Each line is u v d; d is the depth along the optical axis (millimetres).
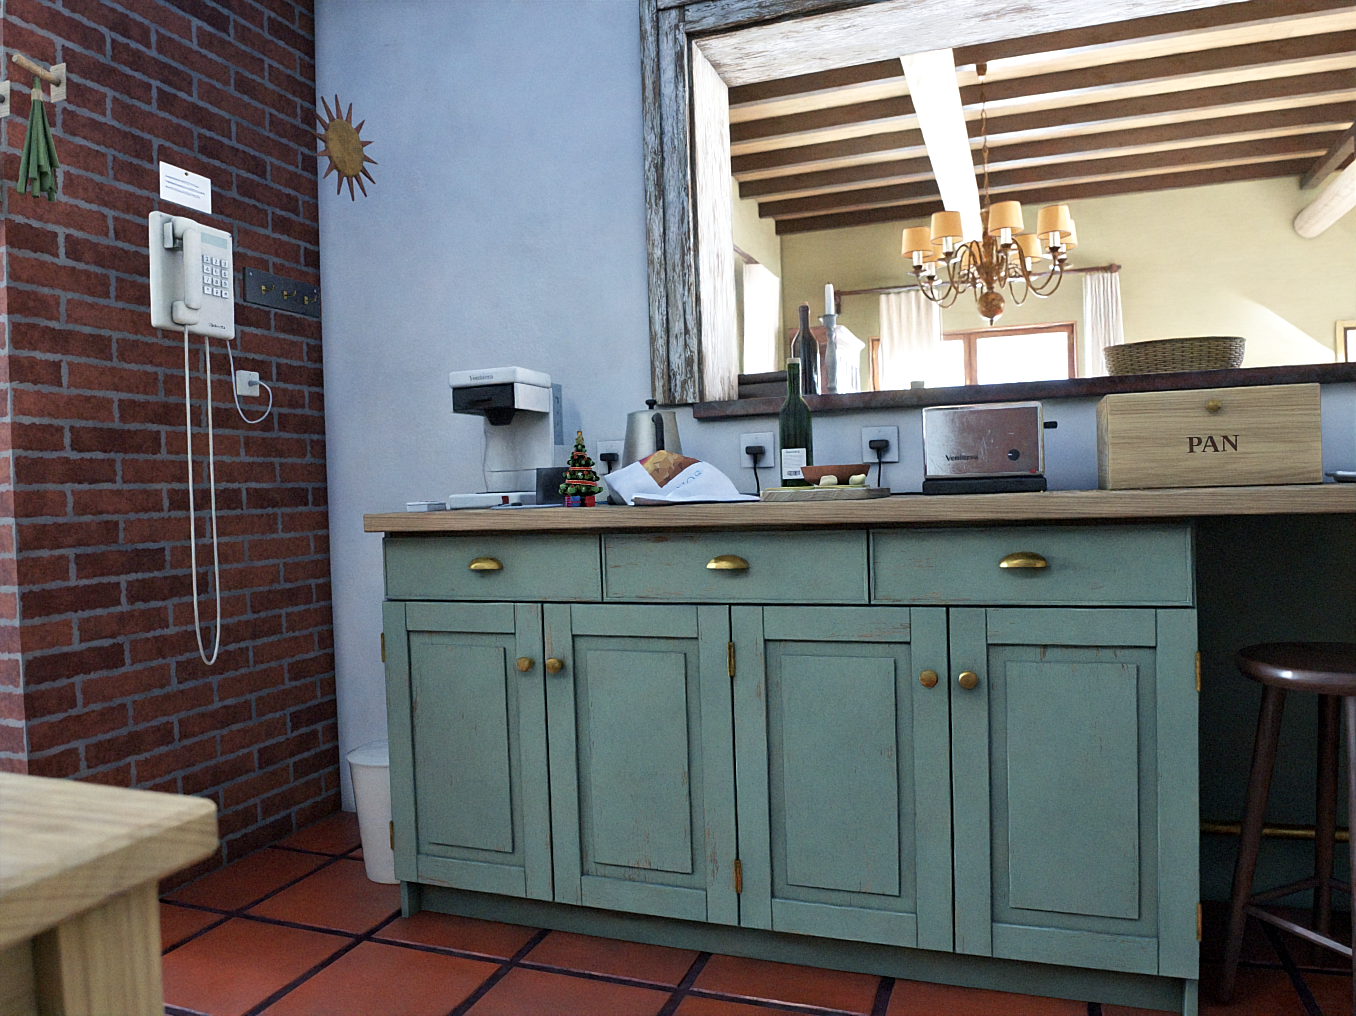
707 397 2381
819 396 2225
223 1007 1687
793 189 6915
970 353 7876
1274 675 1443
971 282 4919
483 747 1950
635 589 1822
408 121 2640
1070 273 7333
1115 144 6160
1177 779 1501
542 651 1894
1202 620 1976
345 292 2729
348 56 2706
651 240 2361
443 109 2599
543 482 2084
